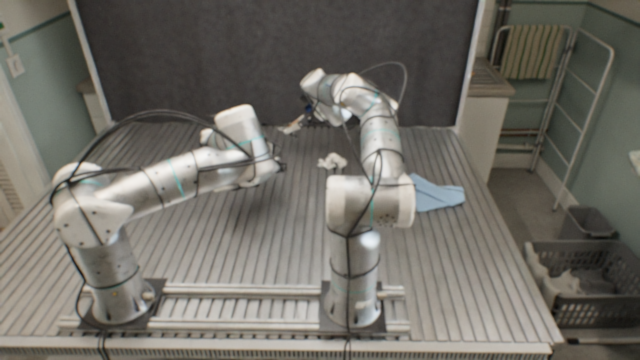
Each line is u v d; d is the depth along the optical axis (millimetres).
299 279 1363
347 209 959
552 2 2785
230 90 2139
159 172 983
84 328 1143
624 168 2437
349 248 1021
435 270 1389
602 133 2634
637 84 2337
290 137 2119
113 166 1873
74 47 2403
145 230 1546
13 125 1939
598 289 2341
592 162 2732
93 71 2041
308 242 1489
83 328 1143
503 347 1160
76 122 2425
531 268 2187
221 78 2099
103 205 920
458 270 1390
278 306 1258
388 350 1147
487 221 1603
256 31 1977
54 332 1173
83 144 2495
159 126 2193
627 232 2410
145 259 1408
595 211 2580
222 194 1715
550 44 2832
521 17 2834
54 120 2230
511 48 2835
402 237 1519
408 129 2211
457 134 2174
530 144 3378
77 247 935
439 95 2138
